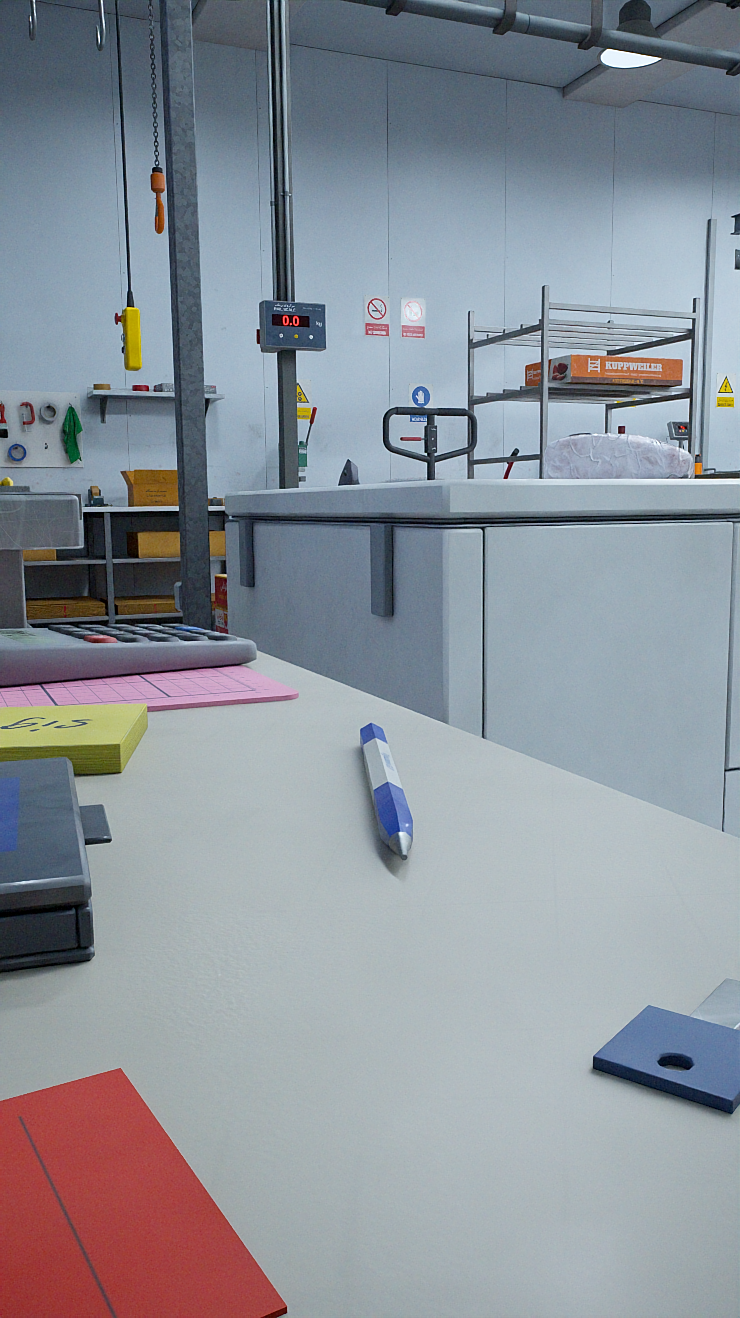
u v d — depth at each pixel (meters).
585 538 1.849
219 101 7.563
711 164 9.210
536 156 8.564
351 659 2.147
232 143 7.633
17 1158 0.149
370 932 0.227
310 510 2.306
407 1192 0.141
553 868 0.266
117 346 7.499
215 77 7.533
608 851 0.278
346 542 2.131
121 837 0.295
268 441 8.002
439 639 1.785
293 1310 0.121
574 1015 0.189
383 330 8.242
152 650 0.566
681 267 9.223
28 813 0.256
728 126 9.228
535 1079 0.169
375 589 1.964
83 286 7.364
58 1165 0.147
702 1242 0.131
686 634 1.959
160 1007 0.194
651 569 1.911
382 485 1.969
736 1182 0.143
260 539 2.641
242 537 2.709
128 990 0.201
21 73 7.057
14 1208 0.138
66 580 7.560
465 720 1.802
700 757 2.007
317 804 0.325
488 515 1.777
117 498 7.626
